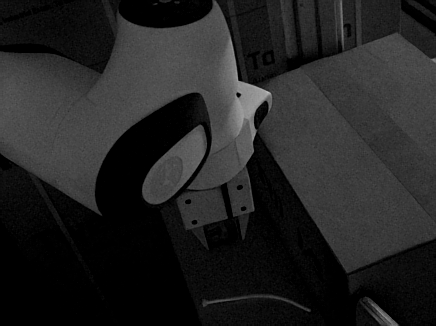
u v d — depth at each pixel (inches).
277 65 37.31
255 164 33.63
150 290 59.41
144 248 55.36
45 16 38.77
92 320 59.42
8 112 16.75
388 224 23.84
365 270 22.66
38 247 51.12
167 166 16.05
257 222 35.77
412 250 22.83
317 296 29.69
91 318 59.18
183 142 16.14
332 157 27.35
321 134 28.69
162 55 15.65
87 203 16.09
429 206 24.11
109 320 60.27
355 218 24.39
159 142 15.46
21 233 49.55
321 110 30.06
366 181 25.81
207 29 16.05
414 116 28.35
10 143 17.04
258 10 43.55
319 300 29.55
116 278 56.71
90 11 39.53
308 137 28.71
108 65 15.96
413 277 24.14
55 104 16.14
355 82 31.22
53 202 48.61
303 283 31.89
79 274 54.77
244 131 19.98
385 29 48.34
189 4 16.03
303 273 31.04
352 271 22.53
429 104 28.79
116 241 53.63
